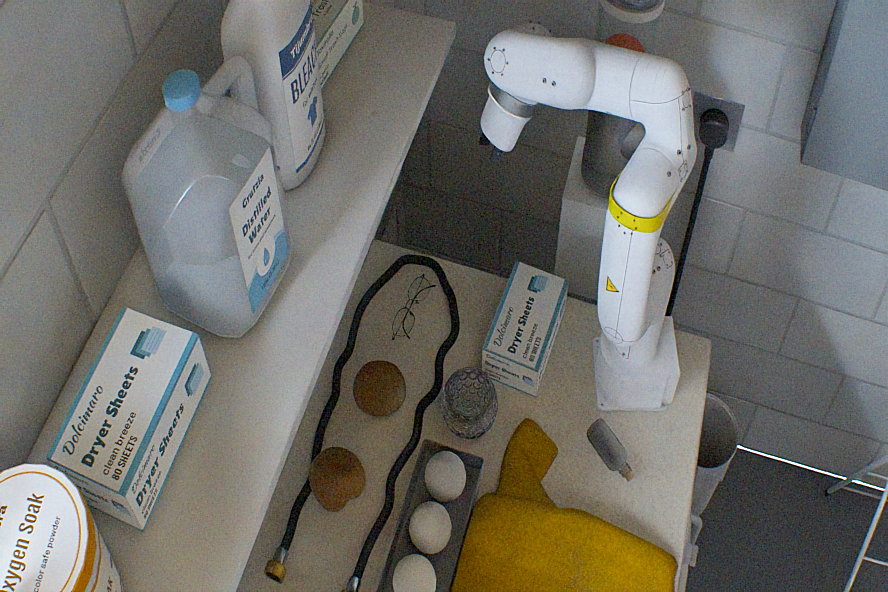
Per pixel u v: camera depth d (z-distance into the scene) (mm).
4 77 797
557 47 1178
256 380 999
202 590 861
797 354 2250
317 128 1163
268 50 1006
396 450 1489
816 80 1688
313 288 1070
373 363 1500
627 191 1149
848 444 2411
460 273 1694
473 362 1584
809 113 1714
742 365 2351
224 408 979
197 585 864
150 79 1065
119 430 880
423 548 1345
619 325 1282
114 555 879
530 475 1442
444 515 1354
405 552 1387
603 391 1537
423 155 2248
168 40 1088
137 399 901
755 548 2408
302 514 1424
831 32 1595
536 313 1553
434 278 1688
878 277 1987
